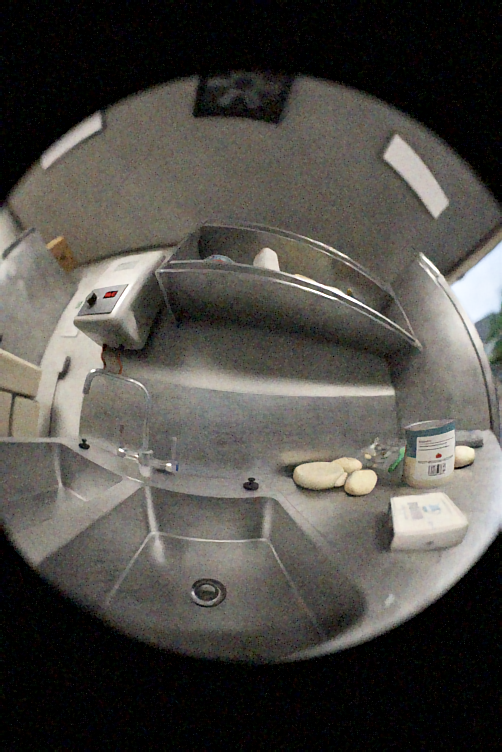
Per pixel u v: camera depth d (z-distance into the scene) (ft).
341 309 1.454
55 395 0.919
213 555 0.468
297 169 0.854
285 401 1.645
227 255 1.917
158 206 1.378
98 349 1.384
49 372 0.953
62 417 0.883
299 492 0.919
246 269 1.117
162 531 0.579
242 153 0.639
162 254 1.292
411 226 0.905
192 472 1.191
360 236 1.803
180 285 1.257
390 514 0.266
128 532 0.314
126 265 1.098
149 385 1.400
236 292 1.395
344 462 1.207
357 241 1.951
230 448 1.364
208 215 1.842
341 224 1.711
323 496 0.778
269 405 1.596
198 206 1.608
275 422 1.543
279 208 1.696
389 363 2.417
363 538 0.234
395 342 1.852
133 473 0.817
